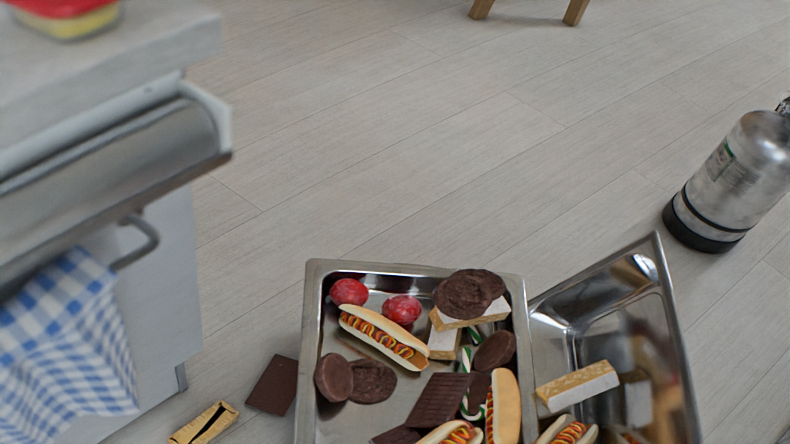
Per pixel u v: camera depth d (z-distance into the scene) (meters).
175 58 0.559
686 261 1.528
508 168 1.607
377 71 1.730
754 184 1.285
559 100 1.731
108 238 0.777
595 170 1.627
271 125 1.622
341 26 1.811
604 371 1.123
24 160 0.588
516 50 1.815
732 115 1.781
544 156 1.634
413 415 1.179
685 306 1.474
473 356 1.259
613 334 1.186
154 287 0.936
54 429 0.920
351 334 1.264
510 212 1.549
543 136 1.664
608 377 1.124
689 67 1.867
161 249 0.868
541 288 1.467
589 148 1.659
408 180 1.571
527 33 1.859
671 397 1.048
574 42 1.860
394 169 1.582
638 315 1.143
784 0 2.243
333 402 1.208
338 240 1.488
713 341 1.442
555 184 1.596
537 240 1.521
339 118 1.644
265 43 1.759
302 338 1.184
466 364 1.213
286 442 1.297
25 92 0.493
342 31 1.801
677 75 1.839
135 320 0.978
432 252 1.489
